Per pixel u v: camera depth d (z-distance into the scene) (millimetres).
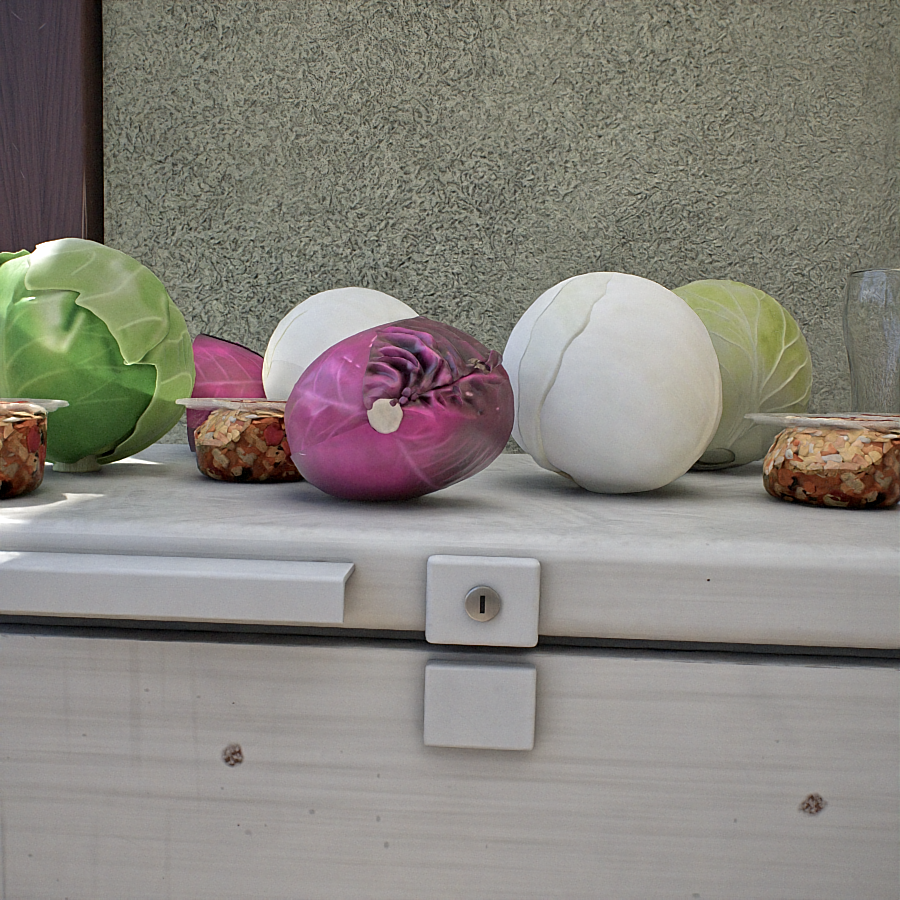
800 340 791
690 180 1044
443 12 1043
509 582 448
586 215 1052
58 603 439
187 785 483
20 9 1045
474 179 1057
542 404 612
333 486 551
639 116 1041
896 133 1028
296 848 483
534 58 1041
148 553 469
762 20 1026
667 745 467
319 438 535
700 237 1049
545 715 469
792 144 1036
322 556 464
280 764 479
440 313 1070
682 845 471
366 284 1072
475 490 647
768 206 1042
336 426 528
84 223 1064
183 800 484
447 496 611
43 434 569
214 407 827
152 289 680
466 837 477
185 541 469
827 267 1044
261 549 467
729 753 466
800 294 1048
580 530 485
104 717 482
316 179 1066
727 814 468
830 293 1047
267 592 433
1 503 531
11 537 474
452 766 474
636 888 474
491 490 650
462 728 460
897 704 459
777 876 470
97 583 437
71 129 1054
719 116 1036
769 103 1033
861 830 465
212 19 1057
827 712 461
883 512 585
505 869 477
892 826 464
